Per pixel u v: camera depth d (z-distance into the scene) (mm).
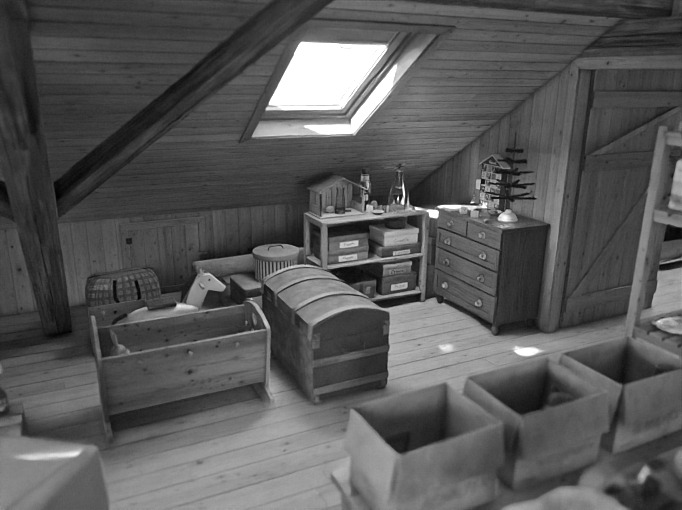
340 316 3290
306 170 4657
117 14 2445
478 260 4316
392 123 4158
